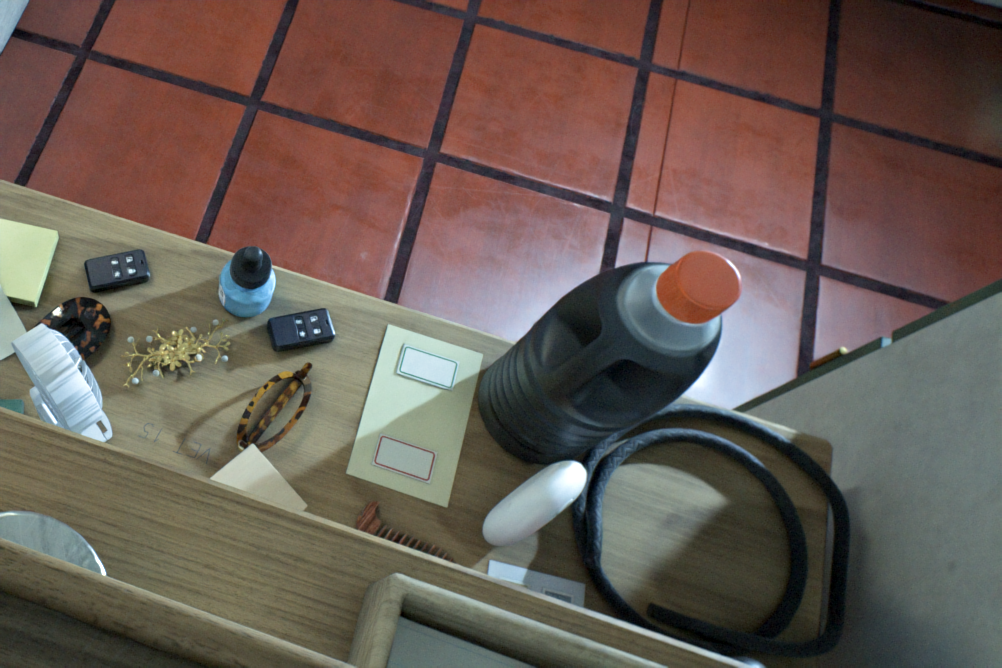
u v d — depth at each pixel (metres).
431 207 1.765
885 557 0.801
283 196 1.769
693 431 0.824
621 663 0.374
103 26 1.923
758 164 1.815
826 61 1.922
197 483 0.450
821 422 0.952
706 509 0.808
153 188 1.772
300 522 0.443
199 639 0.133
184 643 0.133
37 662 0.139
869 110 1.870
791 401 1.018
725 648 0.752
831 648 0.754
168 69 1.882
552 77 1.890
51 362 0.644
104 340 0.850
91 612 0.135
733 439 0.833
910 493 0.796
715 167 1.811
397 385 0.847
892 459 0.832
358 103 1.857
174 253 0.898
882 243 1.750
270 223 1.746
